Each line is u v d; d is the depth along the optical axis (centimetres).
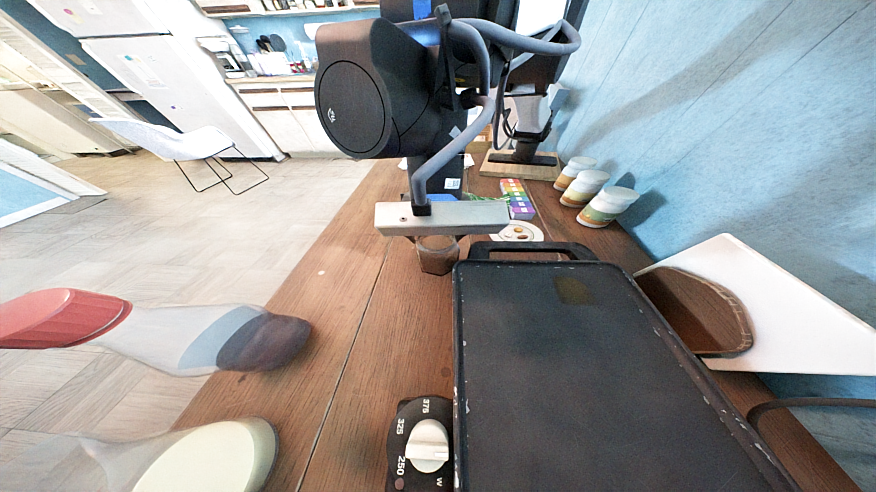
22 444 68.8
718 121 27.2
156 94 182.6
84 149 269.8
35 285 119.2
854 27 18.1
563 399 17.3
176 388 79.3
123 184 216.3
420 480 14.7
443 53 10.6
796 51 21.2
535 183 53.6
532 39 11.6
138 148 300.5
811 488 16.1
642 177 37.7
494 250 30.4
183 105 189.5
